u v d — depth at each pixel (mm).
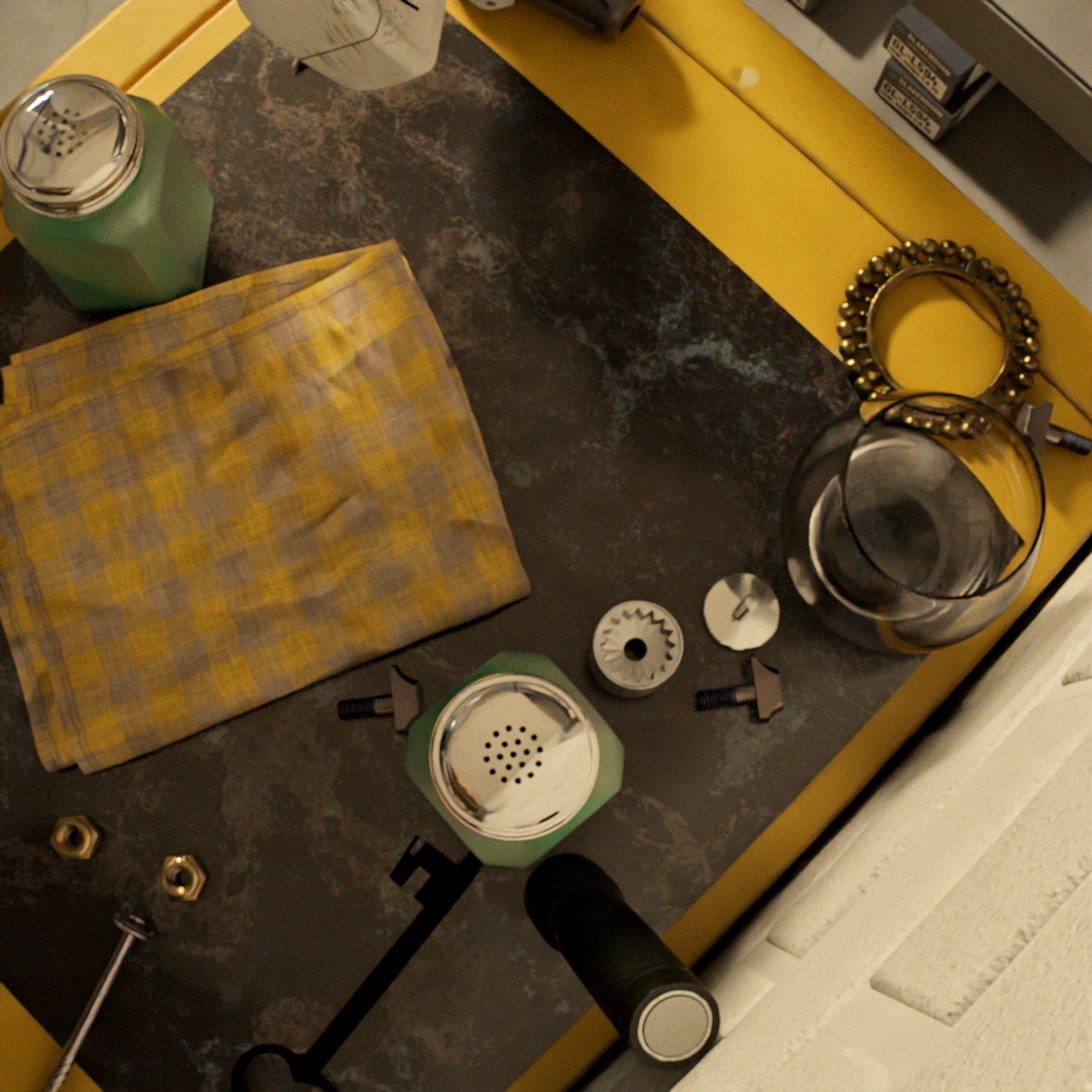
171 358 601
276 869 577
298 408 599
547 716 476
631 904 575
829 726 587
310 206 622
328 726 586
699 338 613
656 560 598
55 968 569
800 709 588
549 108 630
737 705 582
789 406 609
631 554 598
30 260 618
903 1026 326
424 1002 569
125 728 570
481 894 576
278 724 586
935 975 326
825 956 431
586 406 608
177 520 591
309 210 622
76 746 569
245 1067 560
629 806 582
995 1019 272
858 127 631
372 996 561
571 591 596
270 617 582
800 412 608
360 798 582
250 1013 567
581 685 590
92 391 602
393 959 563
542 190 624
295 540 590
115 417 600
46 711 579
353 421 598
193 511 591
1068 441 599
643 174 626
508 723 475
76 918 573
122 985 568
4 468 597
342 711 580
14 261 618
